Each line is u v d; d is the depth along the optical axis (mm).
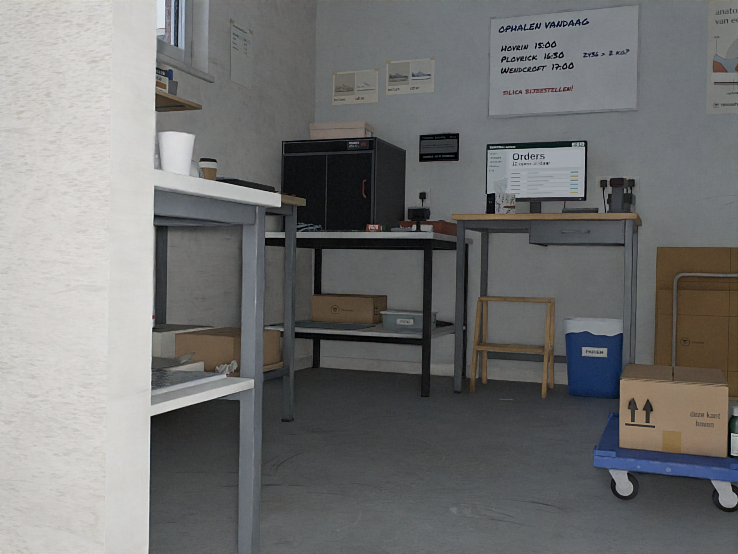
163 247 3343
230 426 3025
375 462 2511
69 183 1120
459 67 4513
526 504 2092
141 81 1155
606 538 1838
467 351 4501
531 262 4368
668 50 4106
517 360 4349
